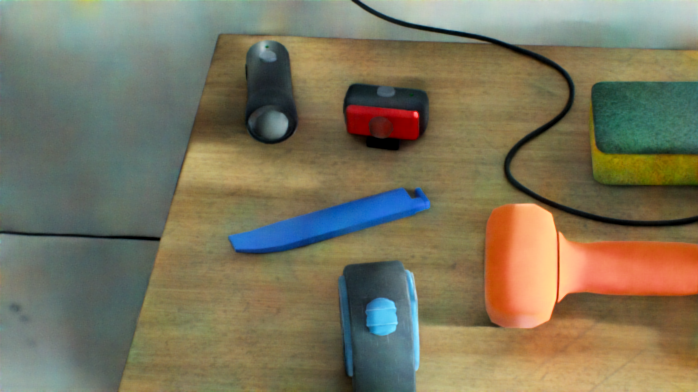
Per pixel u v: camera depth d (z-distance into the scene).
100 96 1.388
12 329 1.549
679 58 1.228
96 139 1.414
